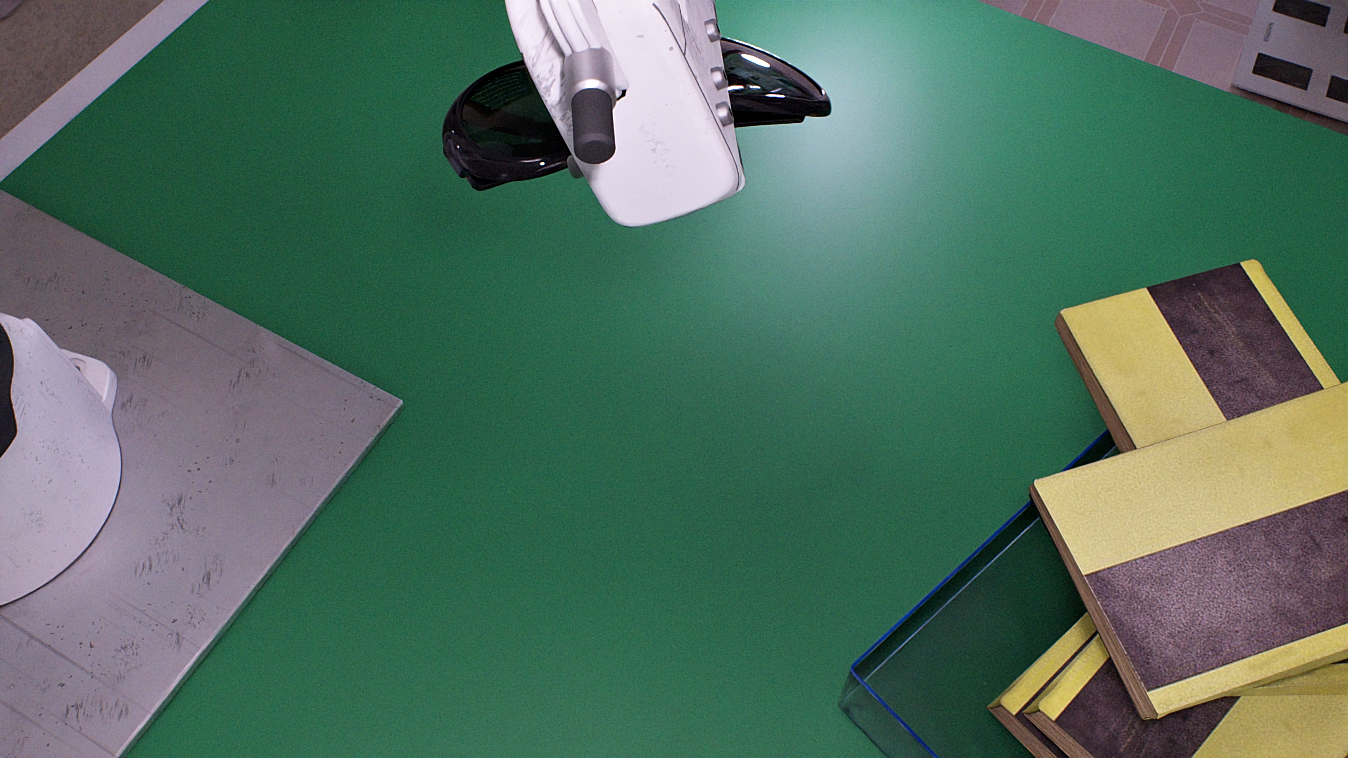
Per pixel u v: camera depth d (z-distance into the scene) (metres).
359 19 0.880
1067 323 0.585
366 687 0.614
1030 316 0.743
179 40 0.866
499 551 0.655
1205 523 0.510
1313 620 0.486
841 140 0.820
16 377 0.588
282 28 0.874
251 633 0.628
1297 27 2.035
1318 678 0.525
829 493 0.676
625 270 0.759
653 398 0.708
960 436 0.696
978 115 0.834
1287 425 0.533
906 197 0.794
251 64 0.854
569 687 0.615
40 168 0.799
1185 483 0.520
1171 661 0.479
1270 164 0.813
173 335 0.718
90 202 0.784
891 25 0.882
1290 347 0.575
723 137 0.294
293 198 0.788
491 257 0.763
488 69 0.853
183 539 0.647
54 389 0.624
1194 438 0.532
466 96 0.370
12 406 0.574
